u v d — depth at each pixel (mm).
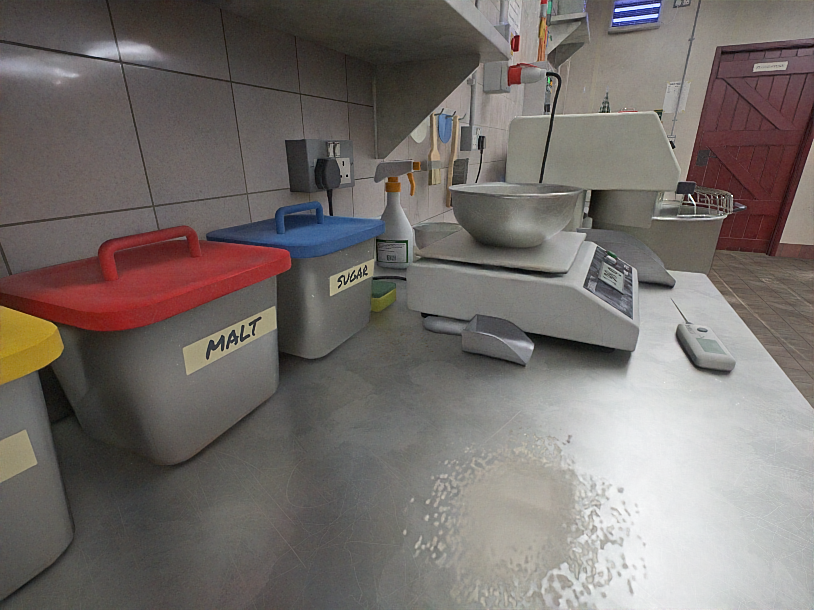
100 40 416
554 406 412
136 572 253
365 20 583
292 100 679
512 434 373
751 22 3896
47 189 393
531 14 2339
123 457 348
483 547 267
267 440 367
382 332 582
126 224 465
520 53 2221
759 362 493
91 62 411
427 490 312
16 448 221
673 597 237
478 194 559
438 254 584
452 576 249
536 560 258
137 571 254
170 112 493
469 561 258
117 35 429
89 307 258
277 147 663
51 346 221
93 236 435
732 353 515
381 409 410
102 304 263
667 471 329
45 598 239
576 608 231
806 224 4213
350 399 427
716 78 4170
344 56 791
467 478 323
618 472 328
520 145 1855
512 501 301
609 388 442
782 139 4111
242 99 586
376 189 981
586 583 245
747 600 235
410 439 367
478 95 1628
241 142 596
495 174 2090
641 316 630
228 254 395
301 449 356
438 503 301
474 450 353
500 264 544
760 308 2999
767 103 4071
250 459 345
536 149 1833
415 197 1201
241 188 608
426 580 247
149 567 256
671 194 4611
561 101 4637
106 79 425
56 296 278
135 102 455
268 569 254
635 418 393
